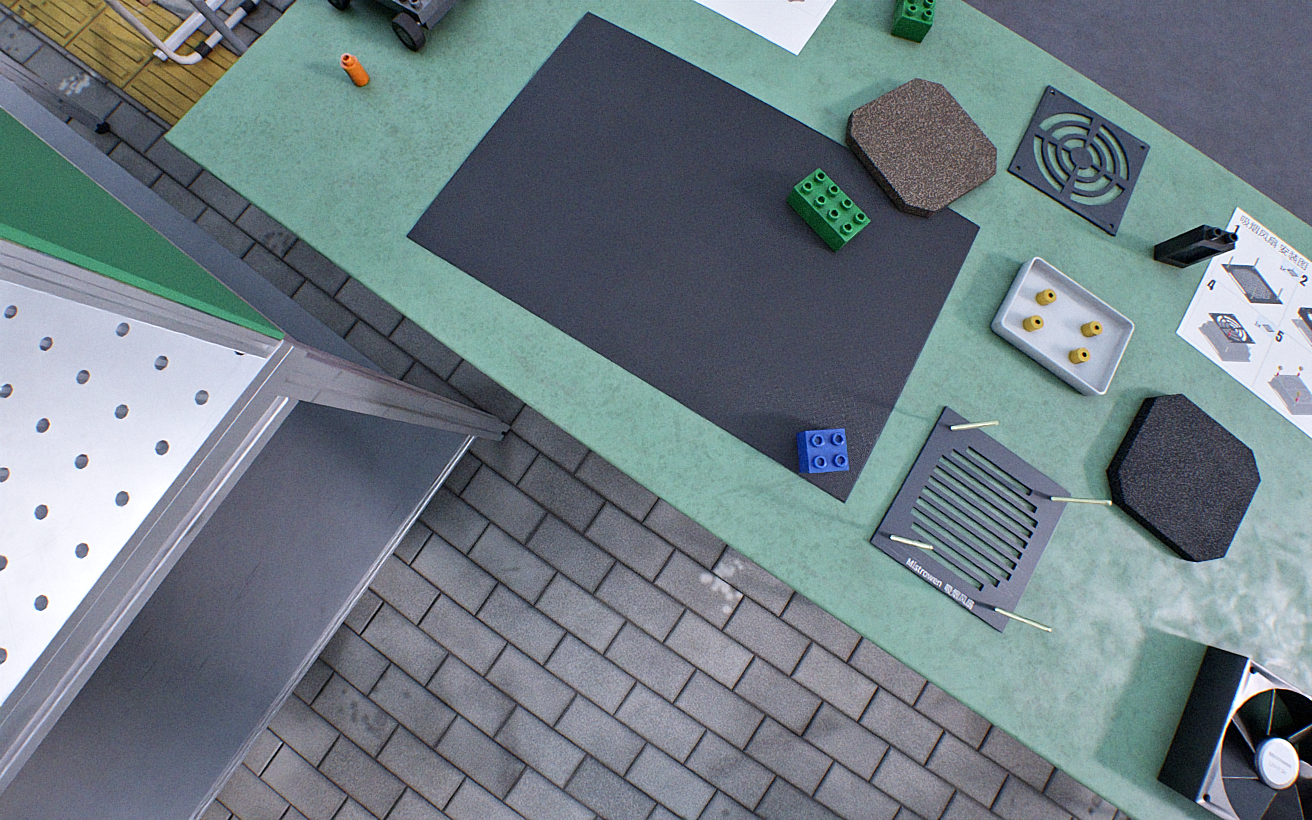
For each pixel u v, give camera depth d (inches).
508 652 39.24
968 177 14.52
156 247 11.80
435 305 13.85
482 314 13.83
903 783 38.15
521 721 38.33
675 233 14.33
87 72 47.70
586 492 41.60
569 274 14.03
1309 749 12.07
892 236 14.51
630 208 14.43
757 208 14.54
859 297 14.15
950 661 12.54
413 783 37.28
